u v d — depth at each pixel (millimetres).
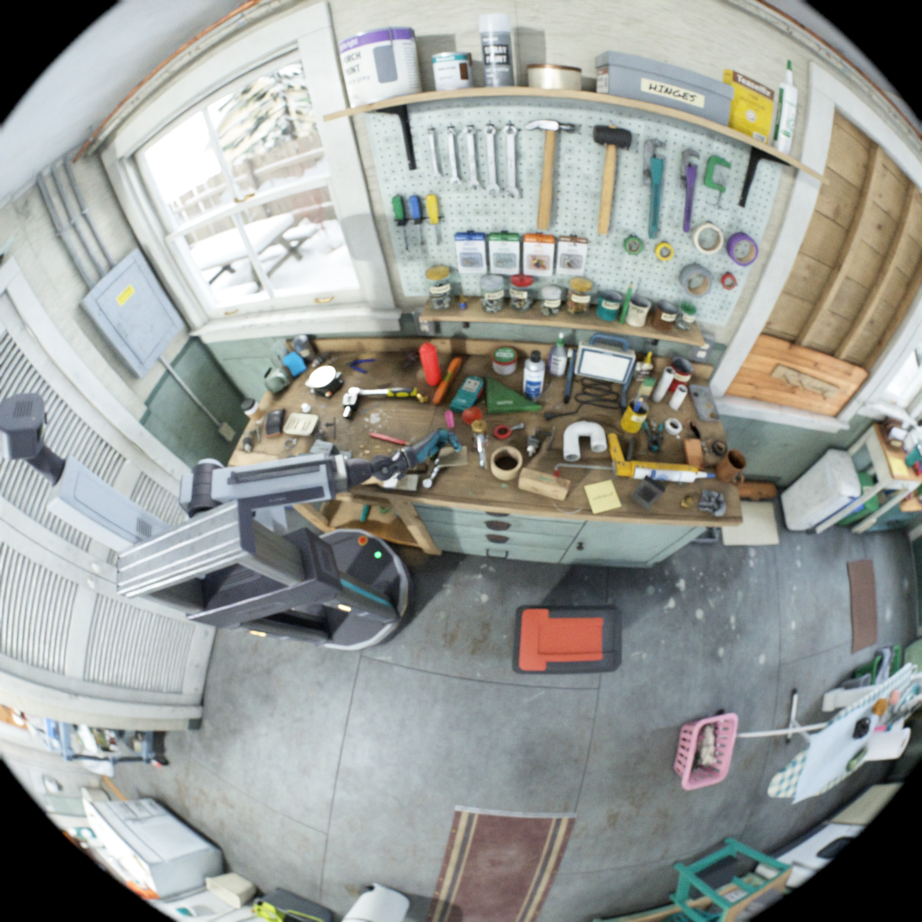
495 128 638
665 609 1510
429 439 967
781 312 900
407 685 1444
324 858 770
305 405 1258
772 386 1137
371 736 1286
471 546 1570
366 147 726
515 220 866
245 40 332
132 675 893
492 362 1324
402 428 1187
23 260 339
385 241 1004
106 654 783
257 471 766
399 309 1219
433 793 1092
